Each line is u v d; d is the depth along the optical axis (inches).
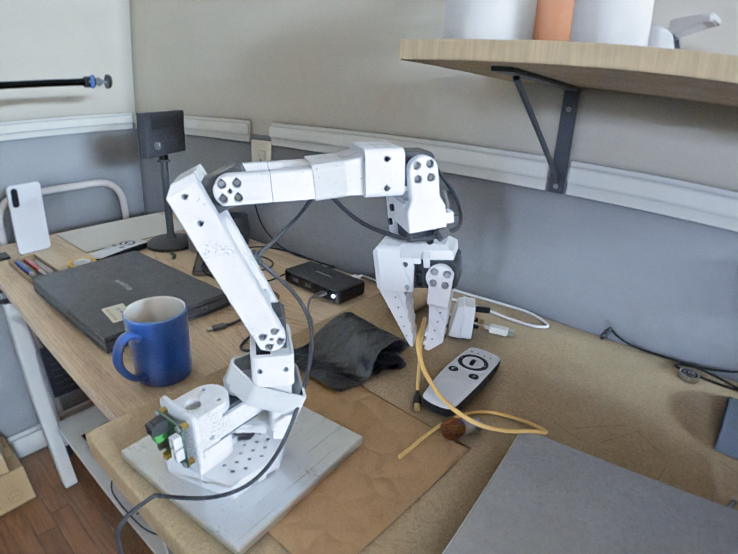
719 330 22.13
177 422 13.21
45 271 34.44
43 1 41.34
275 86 37.48
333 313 30.86
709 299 22.11
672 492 13.13
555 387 21.27
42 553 40.60
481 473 16.03
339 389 19.84
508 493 13.24
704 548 11.06
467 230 30.22
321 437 16.79
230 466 14.34
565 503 12.86
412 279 14.46
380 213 34.36
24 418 52.15
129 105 52.92
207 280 34.83
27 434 52.66
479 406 19.73
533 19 15.38
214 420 13.63
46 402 45.02
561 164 24.90
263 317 13.22
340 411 18.88
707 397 20.63
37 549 40.90
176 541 12.68
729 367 22.20
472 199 29.36
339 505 14.37
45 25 42.38
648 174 22.26
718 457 16.65
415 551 12.94
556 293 27.55
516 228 28.04
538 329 26.80
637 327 24.96
